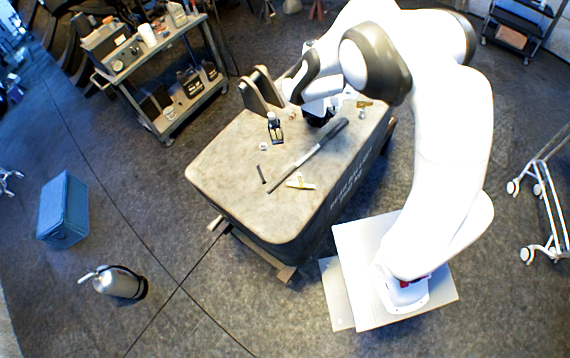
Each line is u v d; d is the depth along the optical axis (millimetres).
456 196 306
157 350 1303
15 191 2181
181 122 2063
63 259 1665
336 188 910
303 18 3030
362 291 693
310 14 2948
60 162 2272
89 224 1815
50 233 1498
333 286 1428
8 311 1410
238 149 969
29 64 4838
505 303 1217
